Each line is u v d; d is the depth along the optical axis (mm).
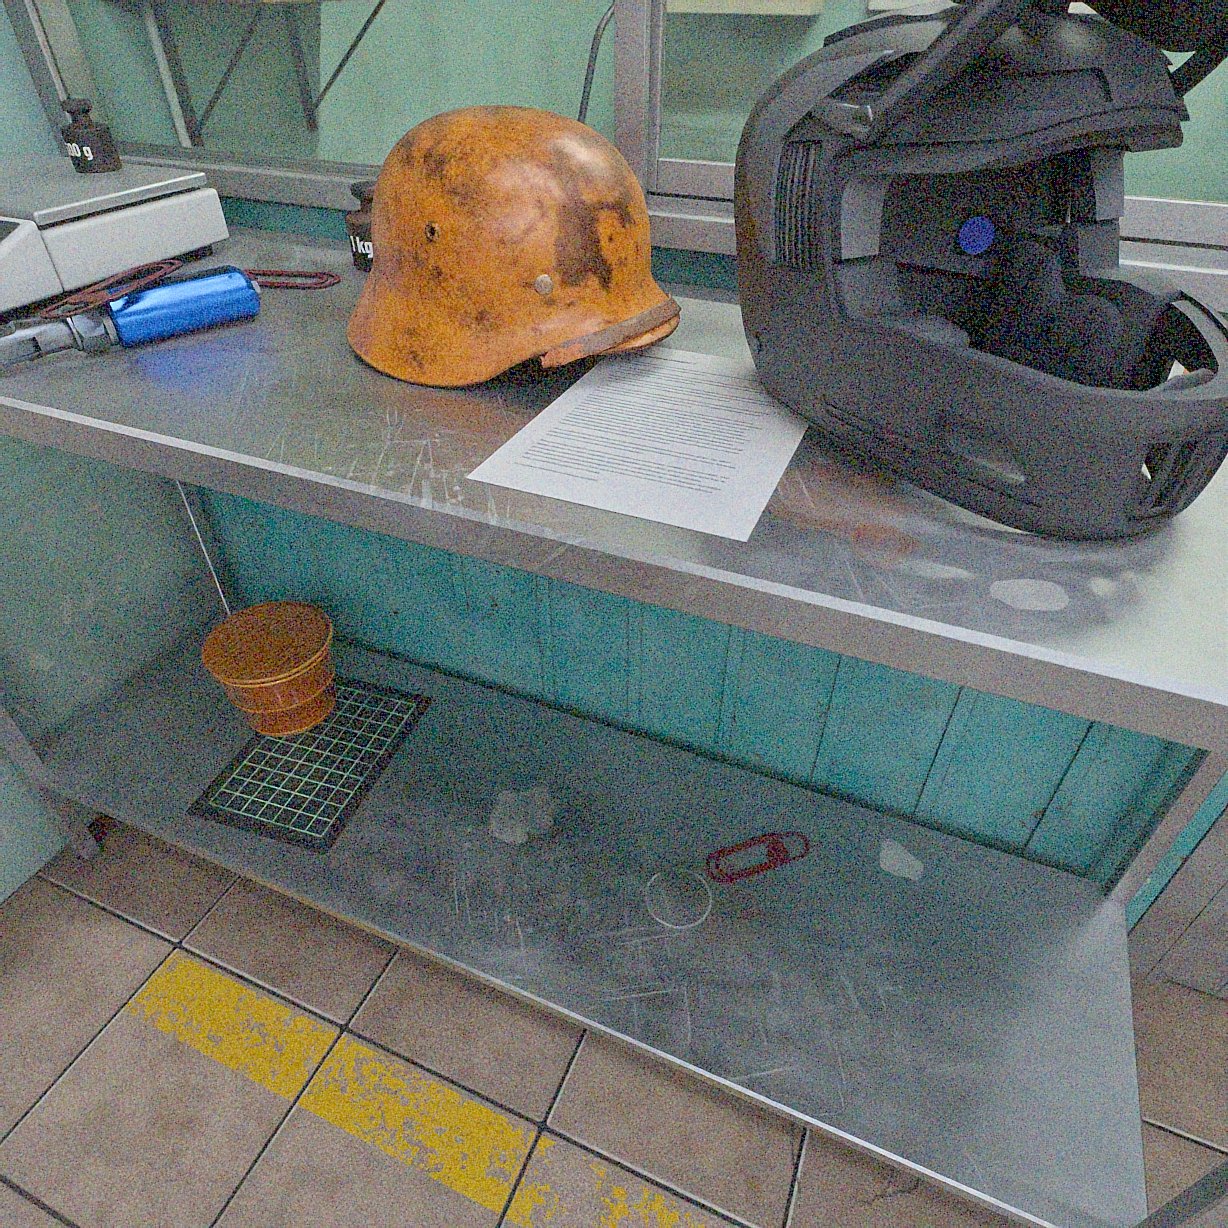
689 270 805
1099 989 903
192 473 543
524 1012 1098
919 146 399
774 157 454
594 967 921
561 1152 968
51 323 616
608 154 566
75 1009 1099
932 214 595
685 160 777
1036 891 998
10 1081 1028
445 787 1122
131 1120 993
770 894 994
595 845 1049
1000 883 1007
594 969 919
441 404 577
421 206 546
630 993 897
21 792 1208
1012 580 413
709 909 978
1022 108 381
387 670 1308
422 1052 1057
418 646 1353
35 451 1101
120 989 1120
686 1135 982
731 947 940
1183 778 862
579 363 637
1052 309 514
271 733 1184
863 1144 785
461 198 533
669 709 1197
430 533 485
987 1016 879
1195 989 1125
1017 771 1009
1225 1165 607
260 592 1439
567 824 1074
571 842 1052
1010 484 421
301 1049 1058
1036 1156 775
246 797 1105
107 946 1170
